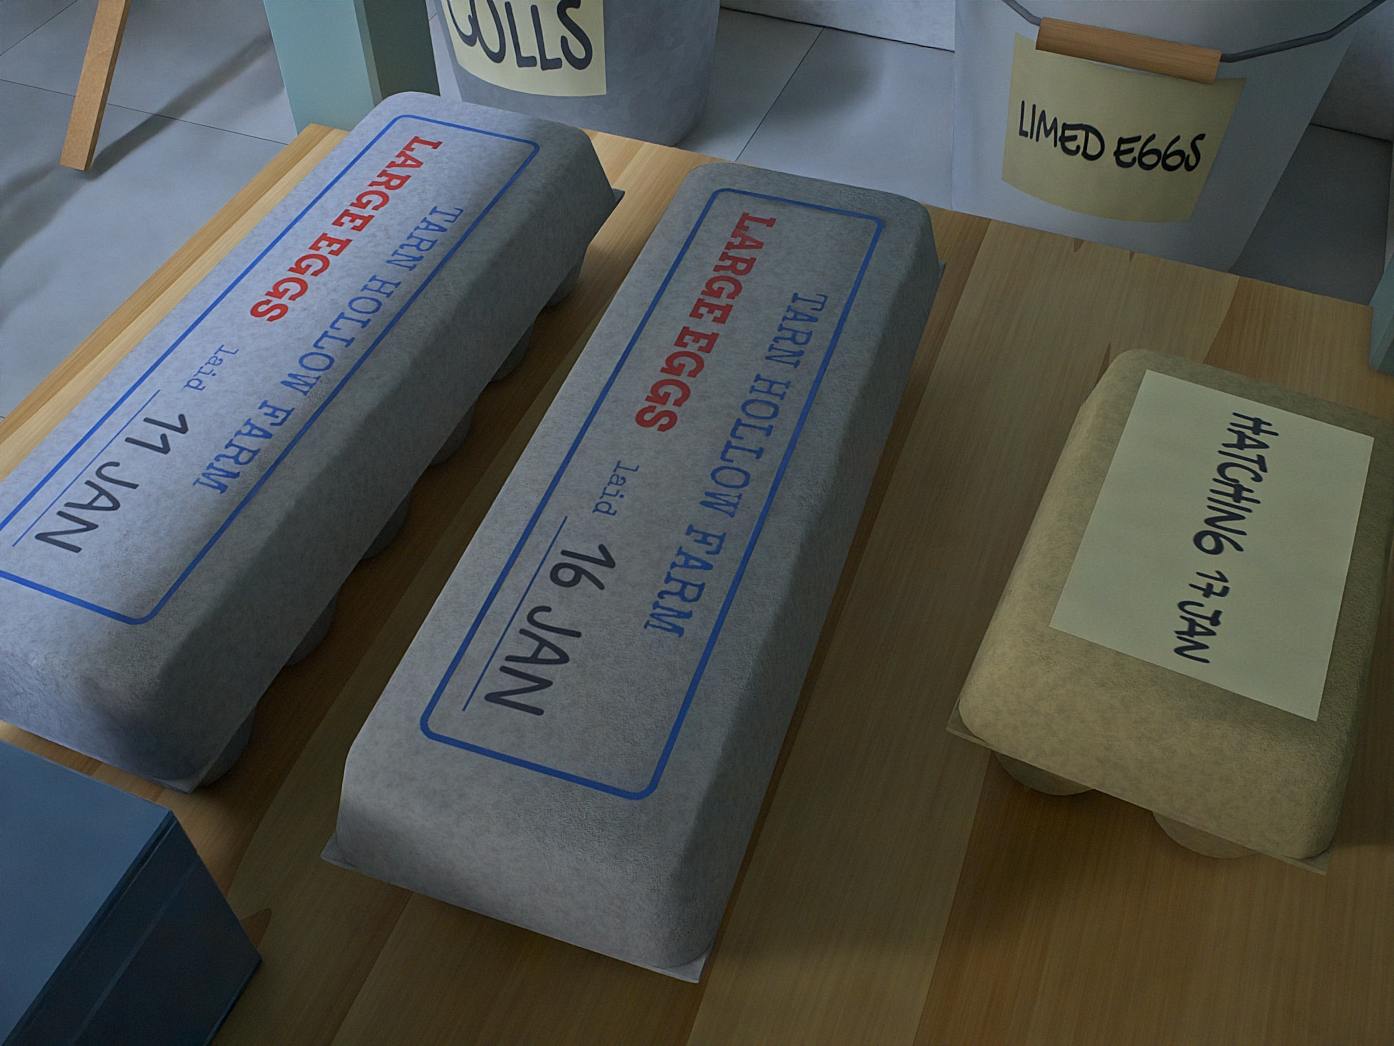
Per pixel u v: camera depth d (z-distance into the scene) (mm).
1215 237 806
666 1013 359
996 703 362
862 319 439
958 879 384
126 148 972
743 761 341
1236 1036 353
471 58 896
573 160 504
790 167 946
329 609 431
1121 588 364
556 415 410
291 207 483
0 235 904
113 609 362
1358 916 374
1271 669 346
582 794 324
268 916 378
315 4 593
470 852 325
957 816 397
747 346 431
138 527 382
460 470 492
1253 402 412
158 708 351
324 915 378
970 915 376
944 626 443
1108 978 364
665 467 396
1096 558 371
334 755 413
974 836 393
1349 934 371
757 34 1069
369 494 417
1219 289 558
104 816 305
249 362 428
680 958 327
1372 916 374
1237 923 374
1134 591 363
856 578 457
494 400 516
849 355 427
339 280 455
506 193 487
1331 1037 352
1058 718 354
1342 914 375
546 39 853
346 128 640
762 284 451
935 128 978
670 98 921
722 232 470
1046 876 384
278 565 383
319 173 497
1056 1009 358
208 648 361
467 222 476
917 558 463
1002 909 377
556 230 497
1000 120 784
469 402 461
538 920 333
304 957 370
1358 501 384
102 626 358
